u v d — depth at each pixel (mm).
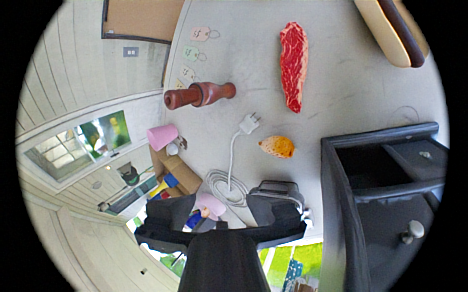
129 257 1489
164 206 86
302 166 201
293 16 106
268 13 119
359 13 55
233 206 392
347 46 89
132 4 393
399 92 64
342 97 122
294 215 87
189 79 254
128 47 656
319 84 134
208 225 471
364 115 111
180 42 220
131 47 679
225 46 179
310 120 163
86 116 651
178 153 446
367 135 109
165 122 403
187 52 222
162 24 696
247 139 244
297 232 82
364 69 88
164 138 325
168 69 279
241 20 143
